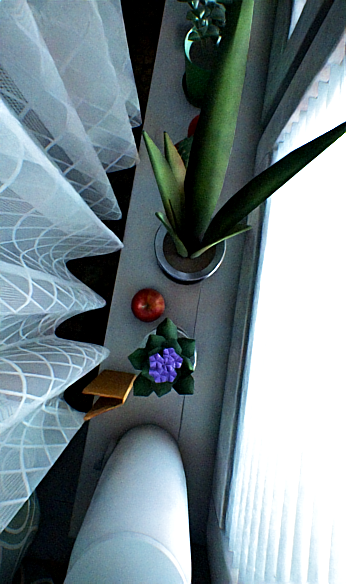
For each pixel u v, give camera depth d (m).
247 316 0.413
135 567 0.238
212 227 0.336
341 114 0.245
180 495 0.338
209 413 0.492
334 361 0.202
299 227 0.301
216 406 0.494
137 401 0.495
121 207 1.445
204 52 0.474
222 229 0.283
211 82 0.165
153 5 1.564
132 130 1.489
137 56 1.533
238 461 0.376
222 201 0.533
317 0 0.328
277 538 0.250
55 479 0.806
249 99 0.554
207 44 0.476
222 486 0.397
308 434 0.217
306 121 0.313
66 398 1.347
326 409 0.199
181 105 0.553
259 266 0.404
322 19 0.332
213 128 0.201
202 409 0.493
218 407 0.493
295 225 0.301
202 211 0.328
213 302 0.513
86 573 0.241
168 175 0.232
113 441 0.460
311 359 0.223
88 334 1.378
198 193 0.290
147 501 0.291
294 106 0.345
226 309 0.511
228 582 0.318
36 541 0.609
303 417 0.241
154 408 0.494
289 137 0.380
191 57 0.473
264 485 0.274
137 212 0.531
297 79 0.351
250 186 0.218
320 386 0.222
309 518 0.213
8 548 0.321
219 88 0.170
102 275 1.408
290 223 0.323
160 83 0.559
